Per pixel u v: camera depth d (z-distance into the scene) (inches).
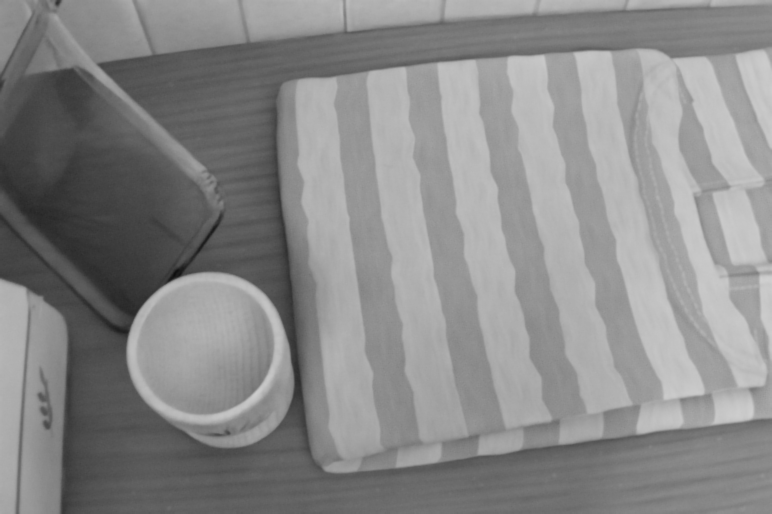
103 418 11.92
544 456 11.82
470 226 12.75
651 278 12.54
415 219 12.75
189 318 11.30
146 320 10.55
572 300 12.30
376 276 12.20
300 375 11.97
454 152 13.23
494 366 11.85
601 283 12.43
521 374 11.77
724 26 14.91
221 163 13.59
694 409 11.66
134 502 11.45
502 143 13.31
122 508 11.41
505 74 13.64
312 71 14.31
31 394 10.52
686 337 12.13
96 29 14.35
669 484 11.66
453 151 13.24
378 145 13.25
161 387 10.84
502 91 13.58
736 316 12.37
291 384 11.93
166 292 10.62
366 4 14.91
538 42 14.63
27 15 13.73
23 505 9.87
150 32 14.81
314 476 11.67
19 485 9.84
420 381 11.72
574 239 12.73
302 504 11.51
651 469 11.75
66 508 11.38
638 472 11.73
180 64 14.35
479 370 11.82
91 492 11.48
